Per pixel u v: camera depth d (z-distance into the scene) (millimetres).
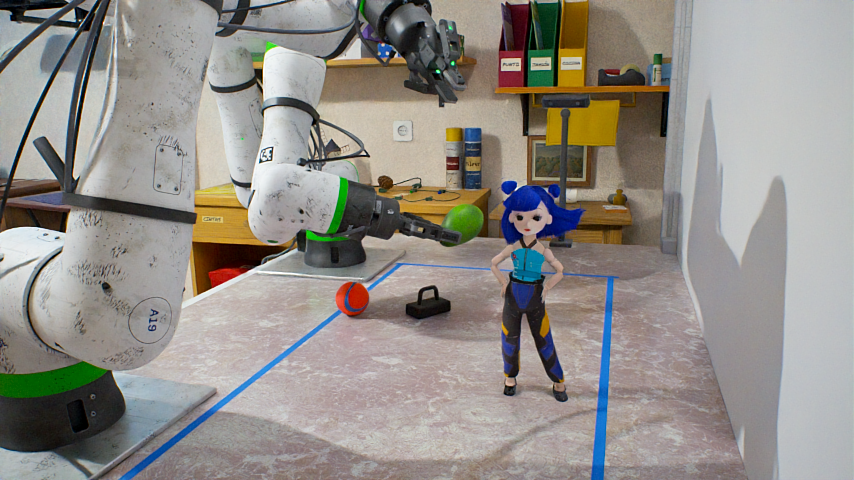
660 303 1261
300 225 1066
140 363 648
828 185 473
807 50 544
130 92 629
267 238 1165
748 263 749
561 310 1230
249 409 855
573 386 910
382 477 698
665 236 1677
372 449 754
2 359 722
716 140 1054
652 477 689
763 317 659
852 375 405
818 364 474
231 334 1128
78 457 725
